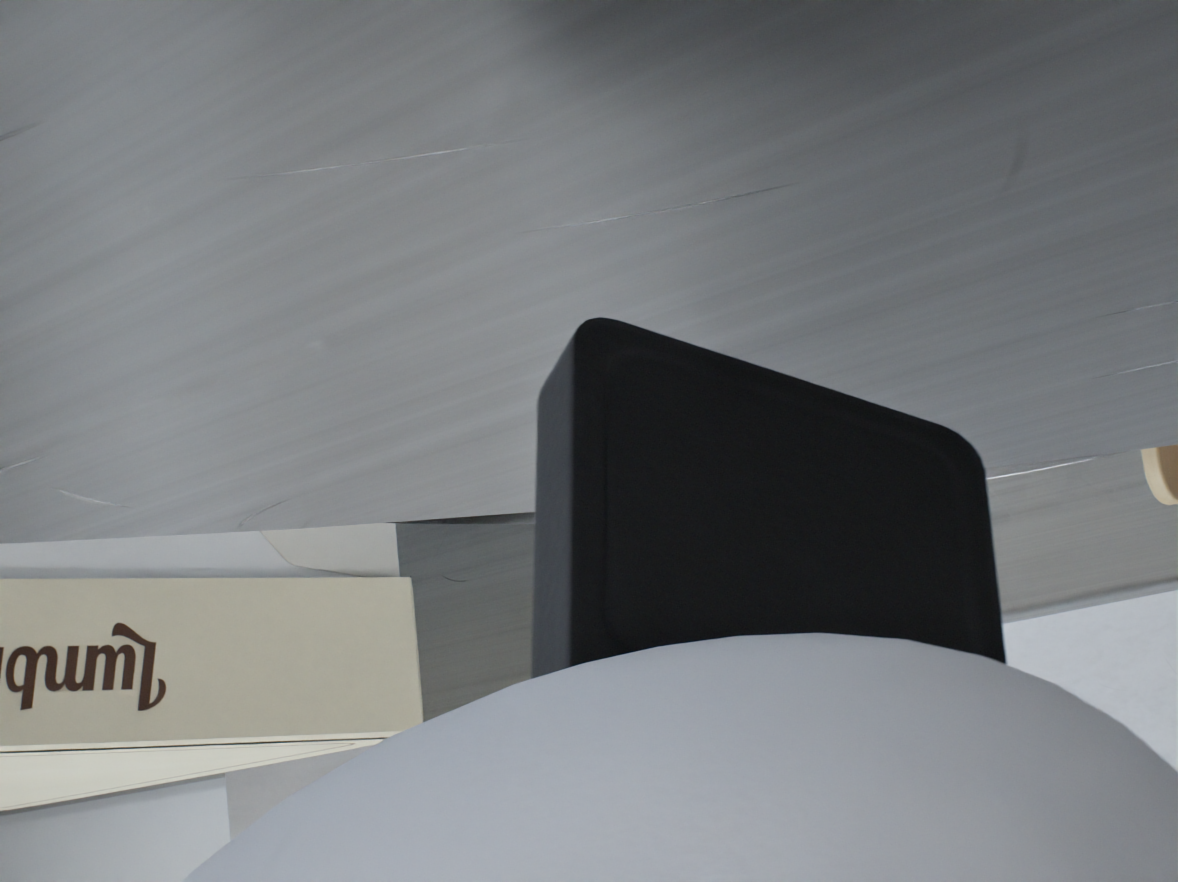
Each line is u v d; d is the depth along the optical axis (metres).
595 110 0.119
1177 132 0.132
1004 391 0.198
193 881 0.111
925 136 0.128
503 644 0.752
